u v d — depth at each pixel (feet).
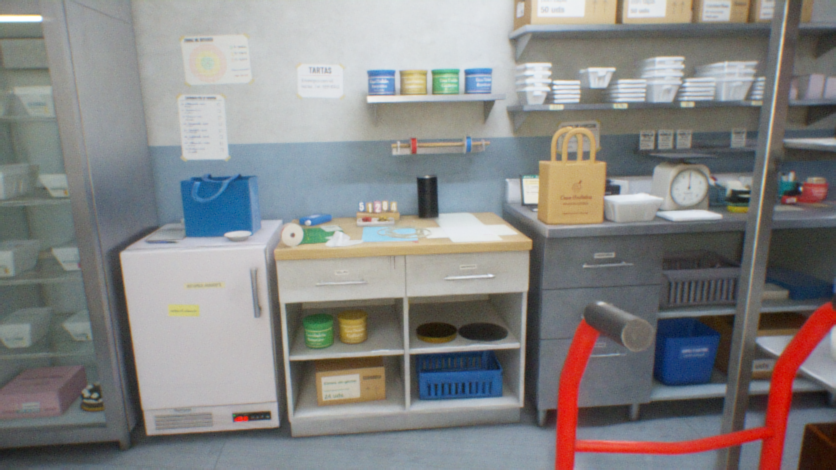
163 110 8.359
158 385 7.396
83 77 6.483
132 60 7.939
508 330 8.092
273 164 8.680
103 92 6.983
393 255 6.992
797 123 9.252
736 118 9.143
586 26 7.721
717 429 7.736
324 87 8.478
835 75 9.118
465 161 8.925
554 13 7.686
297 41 8.296
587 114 8.918
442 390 8.134
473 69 8.022
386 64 8.479
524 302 7.444
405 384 7.574
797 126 9.264
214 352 7.356
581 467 6.979
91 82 6.675
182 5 8.051
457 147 8.846
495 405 7.765
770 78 2.946
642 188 9.053
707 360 8.096
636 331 1.698
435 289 7.225
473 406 7.739
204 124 8.453
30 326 7.206
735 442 2.353
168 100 8.333
